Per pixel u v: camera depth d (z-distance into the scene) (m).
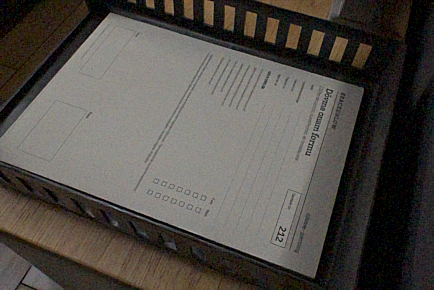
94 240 0.331
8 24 1.650
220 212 0.336
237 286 0.316
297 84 0.417
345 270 0.285
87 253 0.325
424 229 0.274
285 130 0.384
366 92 0.424
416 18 0.592
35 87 0.412
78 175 0.350
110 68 0.419
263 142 0.376
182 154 0.366
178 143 0.372
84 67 0.419
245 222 0.332
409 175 0.352
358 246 0.276
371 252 0.387
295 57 0.440
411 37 0.578
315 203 0.344
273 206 0.341
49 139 0.369
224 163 0.362
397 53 0.389
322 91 0.413
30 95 0.406
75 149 0.364
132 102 0.396
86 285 0.468
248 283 0.317
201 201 0.341
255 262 0.261
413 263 0.272
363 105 0.414
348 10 0.453
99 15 0.474
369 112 0.409
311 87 0.415
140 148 0.368
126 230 0.319
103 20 0.462
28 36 1.616
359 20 0.459
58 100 0.394
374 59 0.406
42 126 0.377
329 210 0.341
